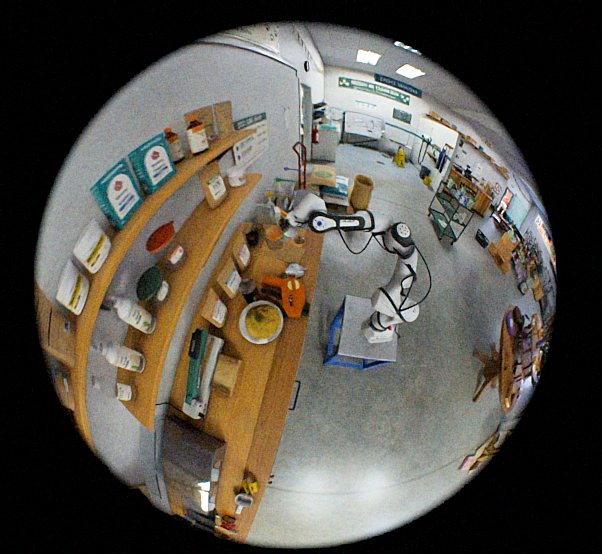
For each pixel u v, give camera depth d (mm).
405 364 1485
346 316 1083
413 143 4027
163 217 549
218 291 971
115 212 222
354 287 1948
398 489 598
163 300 489
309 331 1720
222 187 688
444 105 1624
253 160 1128
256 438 587
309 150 3373
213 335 844
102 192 157
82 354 114
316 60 1400
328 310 1824
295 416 1308
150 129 266
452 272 2041
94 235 166
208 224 659
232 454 525
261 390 715
